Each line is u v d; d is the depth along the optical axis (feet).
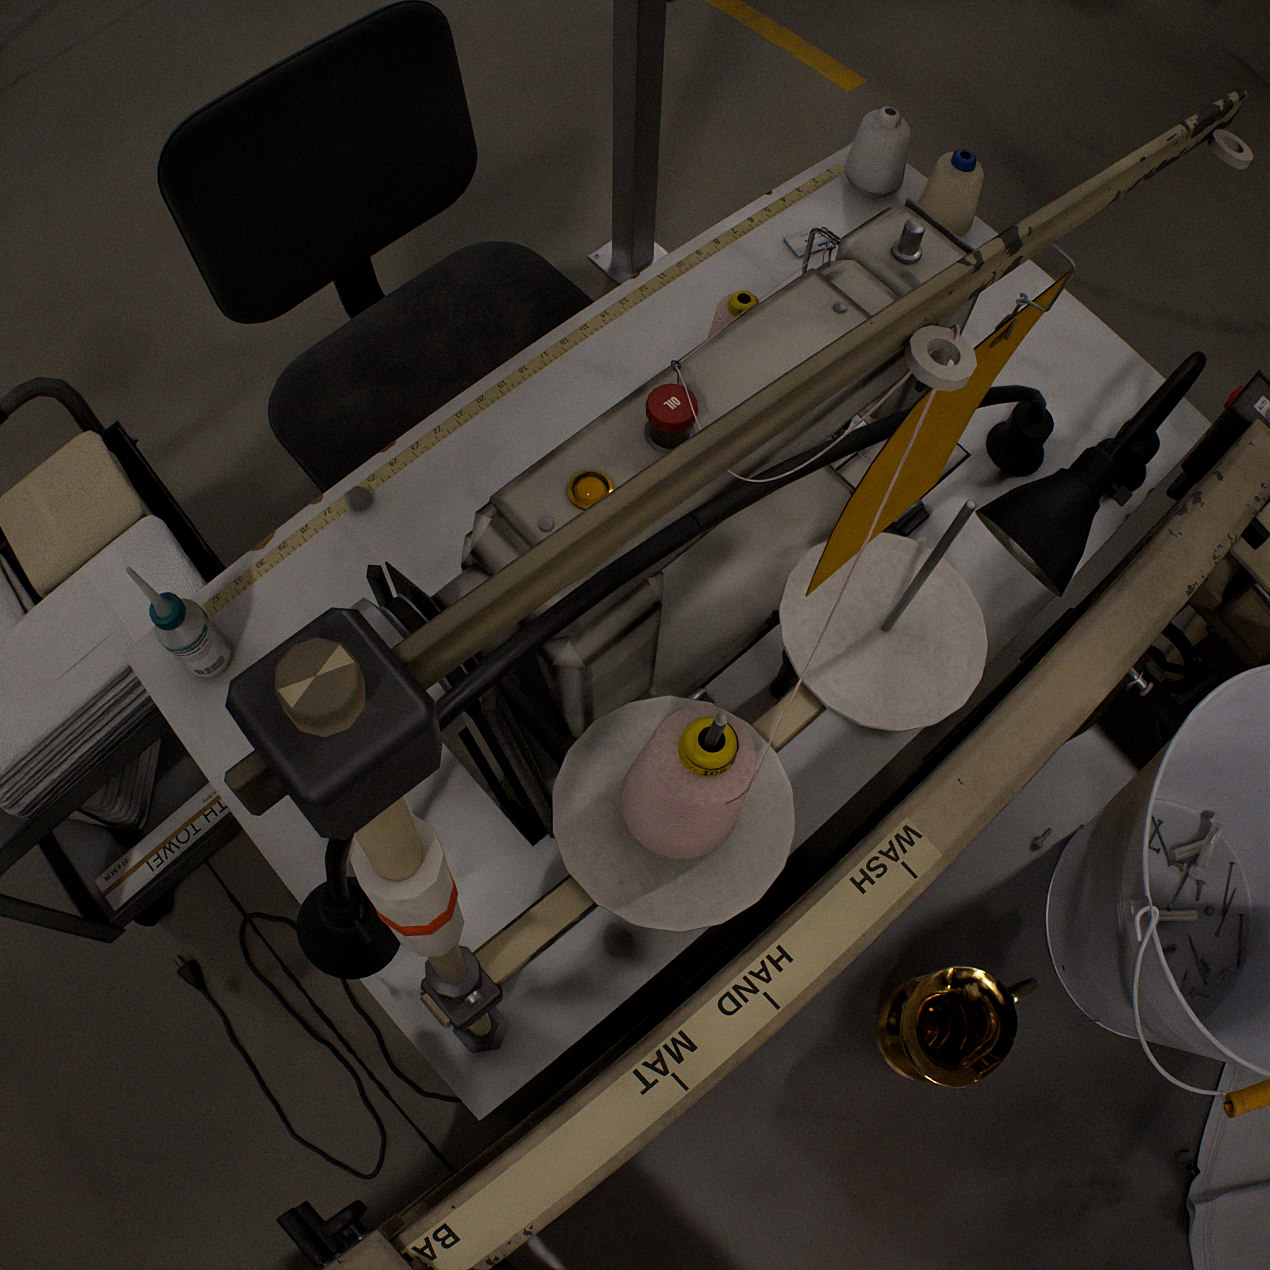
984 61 7.673
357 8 7.853
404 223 4.394
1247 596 2.612
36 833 3.594
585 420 3.224
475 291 4.723
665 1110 1.747
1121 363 3.339
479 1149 4.979
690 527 1.833
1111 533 3.113
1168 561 2.106
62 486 3.776
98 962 5.254
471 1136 5.002
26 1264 4.632
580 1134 1.732
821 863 3.543
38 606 3.508
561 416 3.228
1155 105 7.608
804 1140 2.589
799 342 2.291
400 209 4.297
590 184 7.042
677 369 2.154
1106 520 3.128
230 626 2.996
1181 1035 2.046
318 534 3.094
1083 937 2.437
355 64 3.581
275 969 5.274
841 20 7.795
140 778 4.885
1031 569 2.736
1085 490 2.494
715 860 1.839
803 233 3.478
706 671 2.945
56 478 3.790
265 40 7.734
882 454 1.015
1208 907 2.751
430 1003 1.713
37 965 5.233
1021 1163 2.549
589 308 3.370
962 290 0.721
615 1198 2.539
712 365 2.266
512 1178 1.703
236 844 5.495
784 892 5.433
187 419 6.392
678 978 5.285
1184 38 8.038
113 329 6.661
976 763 1.958
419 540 3.087
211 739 2.882
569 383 3.270
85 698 3.401
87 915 4.743
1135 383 3.312
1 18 8.184
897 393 2.687
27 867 5.420
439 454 3.184
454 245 6.847
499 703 2.220
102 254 6.910
